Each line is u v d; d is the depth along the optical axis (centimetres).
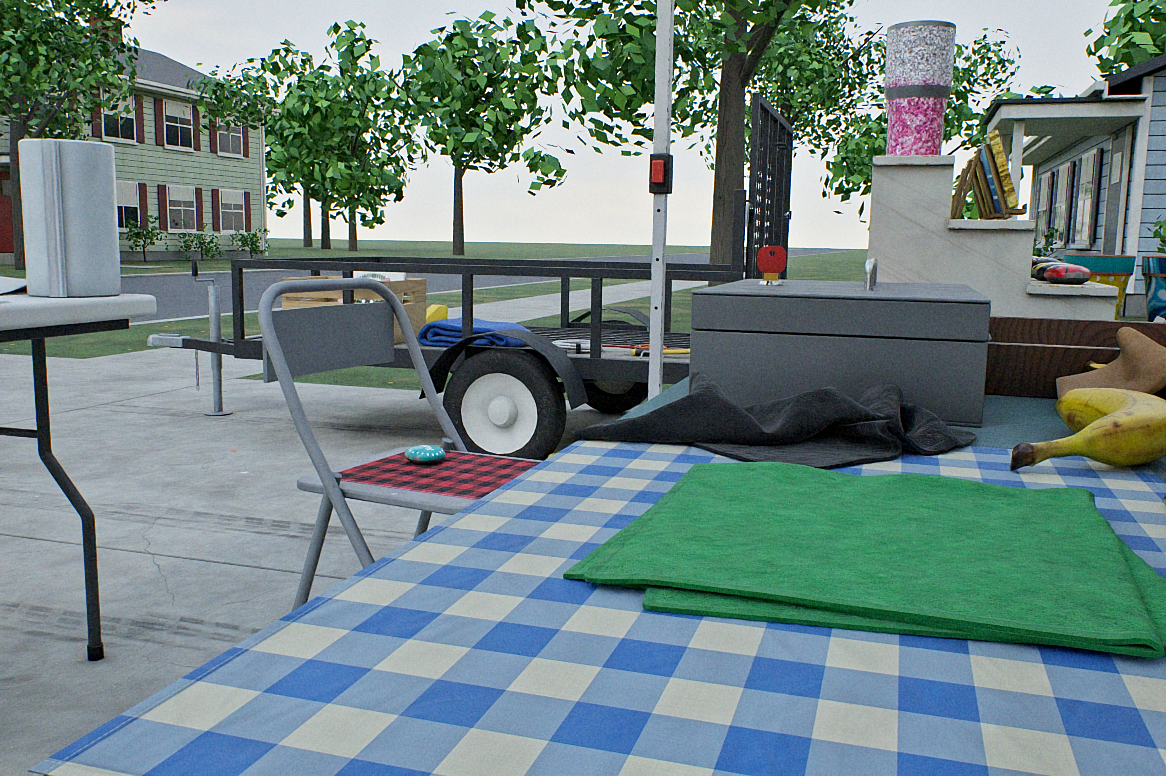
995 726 26.9
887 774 24.3
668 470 56.2
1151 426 57.1
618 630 33.1
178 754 24.7
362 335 195.4
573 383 365.2
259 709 27.1
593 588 37.0
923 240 131.5
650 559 38.0
